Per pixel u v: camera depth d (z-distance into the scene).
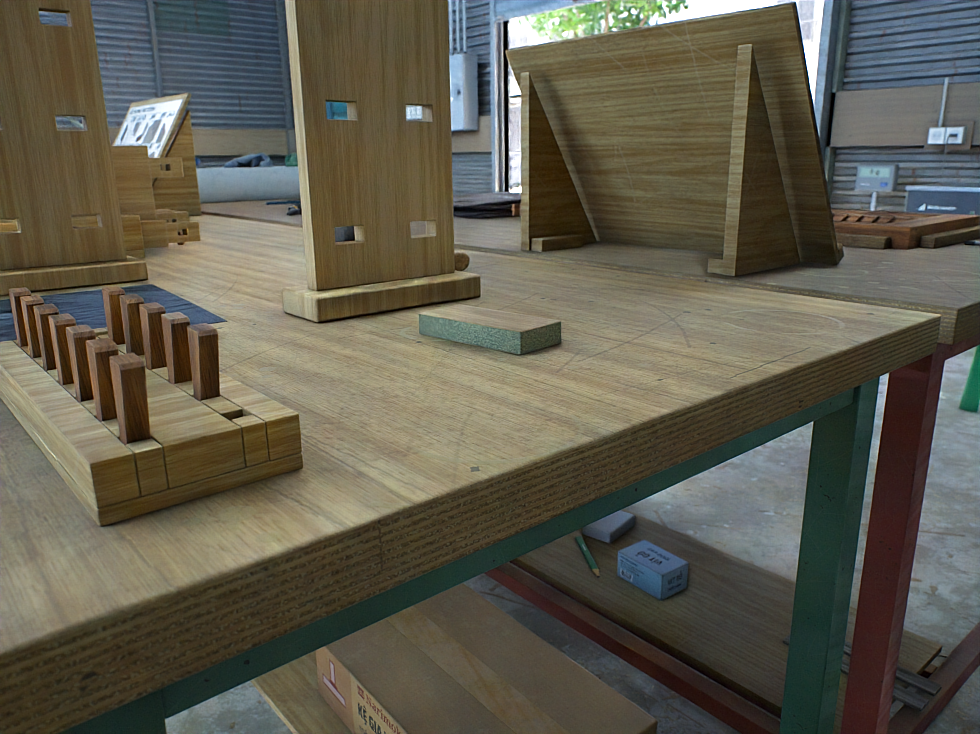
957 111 4.144
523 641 1.037
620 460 0.412
